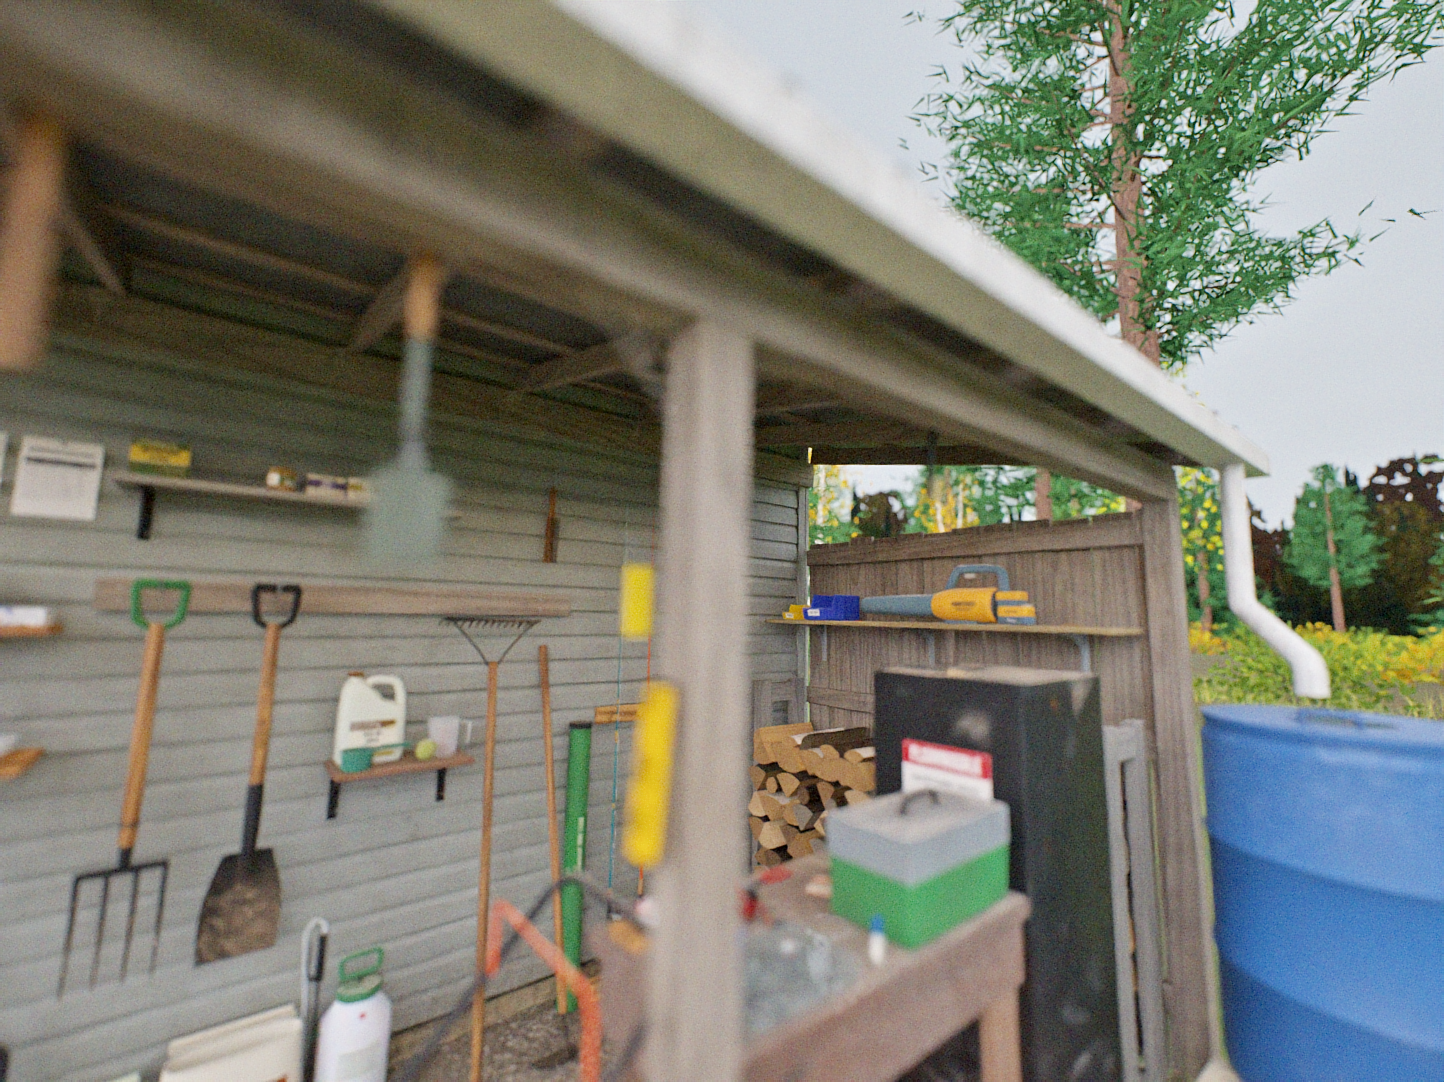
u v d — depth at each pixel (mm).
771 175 724
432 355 2364
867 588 3200
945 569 2865
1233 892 1534
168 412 1874
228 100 555
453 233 706
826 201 767
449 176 672
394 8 712
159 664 1726
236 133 566
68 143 1150
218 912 1794
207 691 1877
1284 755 1430
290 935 1963
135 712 1785
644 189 1026
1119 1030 1745
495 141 709
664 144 680
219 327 1929
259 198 1220
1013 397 1468
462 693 2341
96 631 1741
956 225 903
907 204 825
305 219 1291
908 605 2700
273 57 580
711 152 690
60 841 1672
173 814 1809
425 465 2315
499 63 585
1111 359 1258
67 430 1739
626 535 2833
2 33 475
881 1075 1125
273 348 2011
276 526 2016
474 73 802
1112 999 1734
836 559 3330
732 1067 809
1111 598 2324
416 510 731
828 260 1194
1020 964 1456
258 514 1995
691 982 780
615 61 580
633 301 850
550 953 997
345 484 2048
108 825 1735
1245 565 1928
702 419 869
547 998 2454
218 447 1944
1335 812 1355
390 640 2203
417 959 2169
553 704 2550
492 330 1953
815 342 1032
